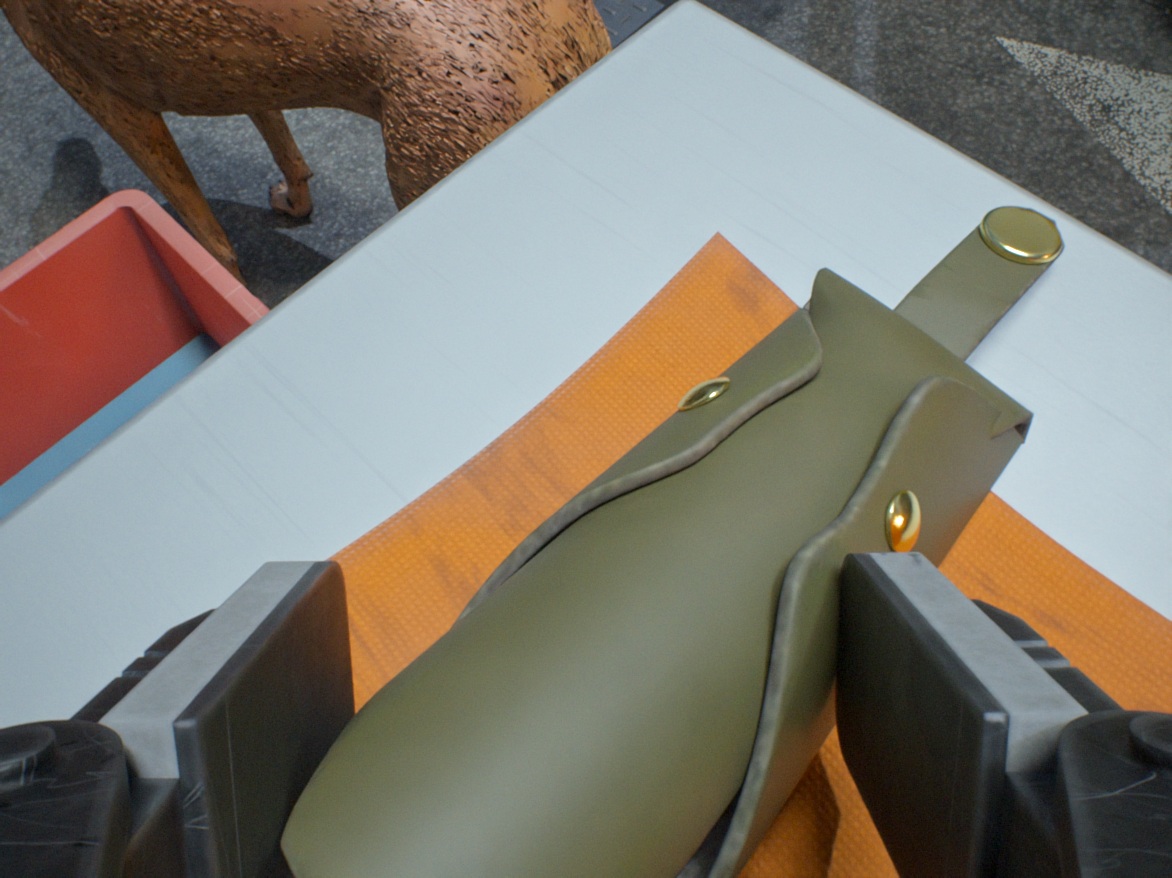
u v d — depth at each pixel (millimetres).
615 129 175
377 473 146
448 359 155
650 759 86
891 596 82
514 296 159
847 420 112
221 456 150
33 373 508
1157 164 1325
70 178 1497
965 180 163
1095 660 123
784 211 163
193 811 64
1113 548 131
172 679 69
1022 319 149
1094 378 143
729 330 151
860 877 114
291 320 161
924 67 1451
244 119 1523
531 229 166
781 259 158
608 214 166
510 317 158
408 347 157
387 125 862
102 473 150
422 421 150
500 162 174
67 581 142
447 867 76
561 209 167
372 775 81
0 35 1678
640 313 154
